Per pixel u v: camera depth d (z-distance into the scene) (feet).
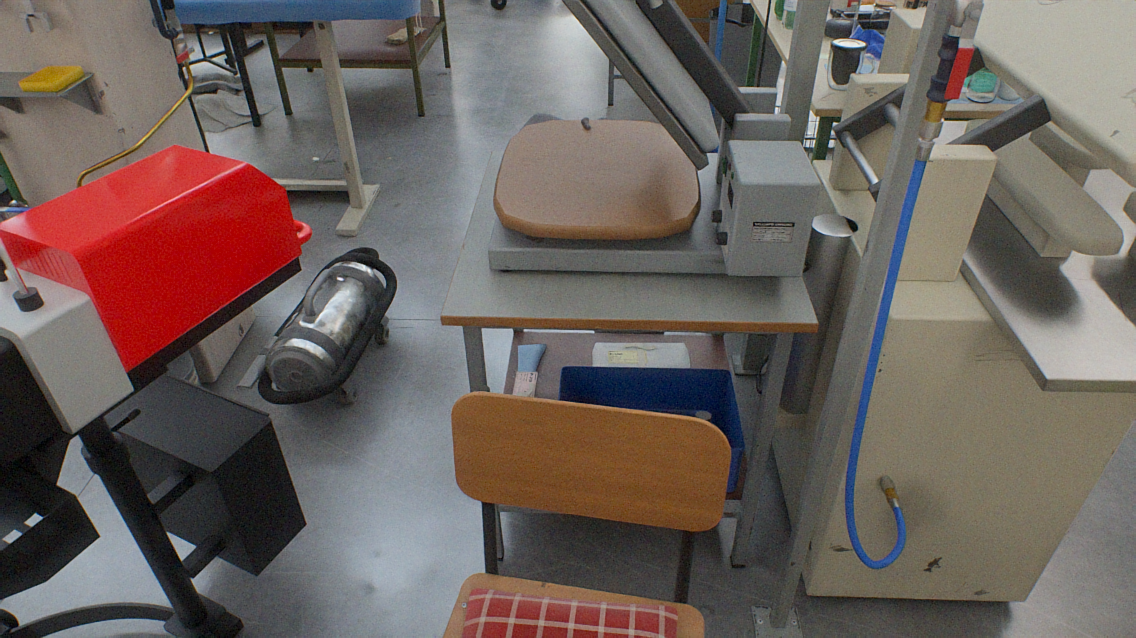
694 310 4.371
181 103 6.508
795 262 4.225
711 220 4.545
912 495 4.803
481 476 3.691
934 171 3.852
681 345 6.750
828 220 4.821
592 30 3.673
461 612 3.872
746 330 4.316
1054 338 3.697
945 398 4.307
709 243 4.594
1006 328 3.820
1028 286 4.064
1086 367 3.520
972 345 4.075
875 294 3.647
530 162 5.030
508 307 4.400
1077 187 4.320
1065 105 3.650
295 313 7.182
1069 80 3.756
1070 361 3.555
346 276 7.544
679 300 4.452
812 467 4.411
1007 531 4.978
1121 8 3.893
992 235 4.501
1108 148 3.312
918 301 4.096
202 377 7.481
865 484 4.758
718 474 3.434
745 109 4.553
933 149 3.876
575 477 3.590
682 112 3.935
